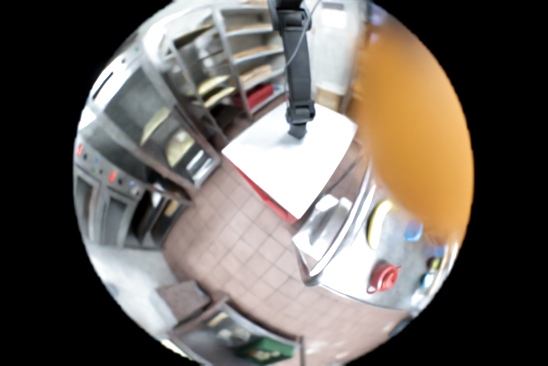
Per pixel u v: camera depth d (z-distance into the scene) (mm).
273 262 903
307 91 232
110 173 245
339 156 339
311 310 604
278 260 907
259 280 830
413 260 128
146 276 439
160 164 685
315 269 210
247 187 1256
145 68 192
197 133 813
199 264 924
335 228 620
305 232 815
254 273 867
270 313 636
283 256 919
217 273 878
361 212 164
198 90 829
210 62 929
